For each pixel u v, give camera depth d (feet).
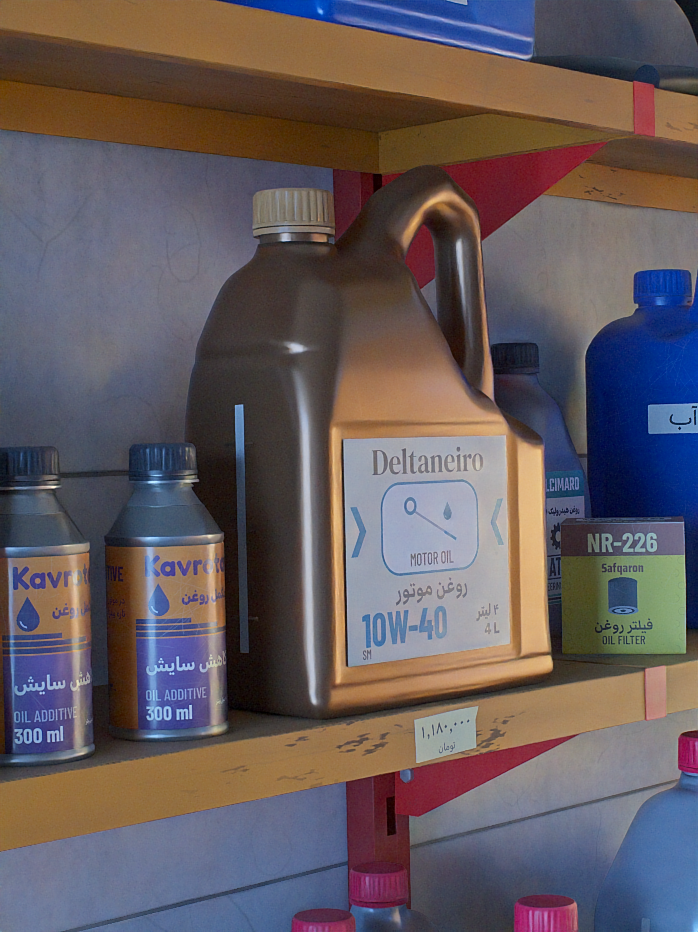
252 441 3.397
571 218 5.155
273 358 3.359
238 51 3.141
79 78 3.721
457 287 3.804
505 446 3.650
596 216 5.235
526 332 5.016
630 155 4.914
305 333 3.338
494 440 3.626
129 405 4.067
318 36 3.273
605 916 4.366
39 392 3.900
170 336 4.149
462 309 3.803
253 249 4.324
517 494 3.675
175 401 4.159
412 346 3.470
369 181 4.460
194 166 4.199
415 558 3.465
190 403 3.517
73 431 3.961
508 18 3.717
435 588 3.503
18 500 2.962
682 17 5.536
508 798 4.960
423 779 4.446
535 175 4.163
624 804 5.318
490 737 3.590
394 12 3.479
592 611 4.198
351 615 3.352
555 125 4.095
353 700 3.354
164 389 4.137
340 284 3.401
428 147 4.355
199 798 3.075
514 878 4.976
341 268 3.451
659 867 4.315
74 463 3.963
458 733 3.521
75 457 3.965
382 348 3.414
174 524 3.148
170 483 3.186
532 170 4.169
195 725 3.150
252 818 4.317
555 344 5.103
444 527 3.521
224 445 3.450
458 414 3.549
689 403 4.657
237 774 3.134
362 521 3.371
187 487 3.209
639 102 3.929
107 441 4.025
